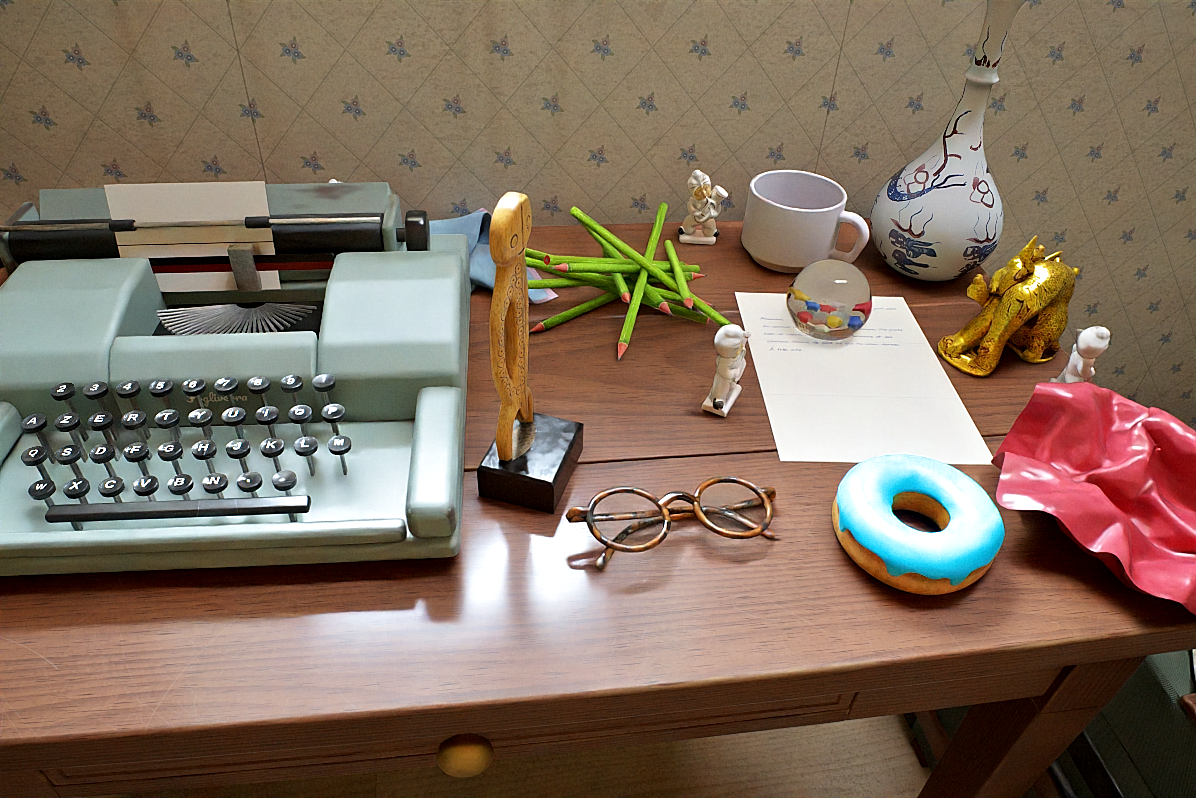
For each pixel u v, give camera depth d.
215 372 0.484
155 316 0.548
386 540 0.433
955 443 0.552
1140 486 0.484
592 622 0.431
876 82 0.754
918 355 0.632
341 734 0.392
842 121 0.775
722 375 0.551
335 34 0.667
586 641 0.422
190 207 0.536
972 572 0.437
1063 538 0.488
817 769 1.126
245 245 0.543
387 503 0.460
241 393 0.491
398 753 0.490
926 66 0.750
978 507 0.460
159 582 0.440
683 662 0.414
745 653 0.419
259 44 0.664
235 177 0.732
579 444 0.522
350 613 0.430
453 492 0.437
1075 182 0.851
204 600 0.432
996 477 0.528
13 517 0.440
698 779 1.111
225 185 0.532
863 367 0.617
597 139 0.755
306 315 0.530
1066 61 0.763
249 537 0.423
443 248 0.617
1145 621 0.441
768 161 0.792
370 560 0.444
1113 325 0.990
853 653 0.421
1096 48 0.758
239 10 0.645
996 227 0.678
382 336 0.498
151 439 0.494
